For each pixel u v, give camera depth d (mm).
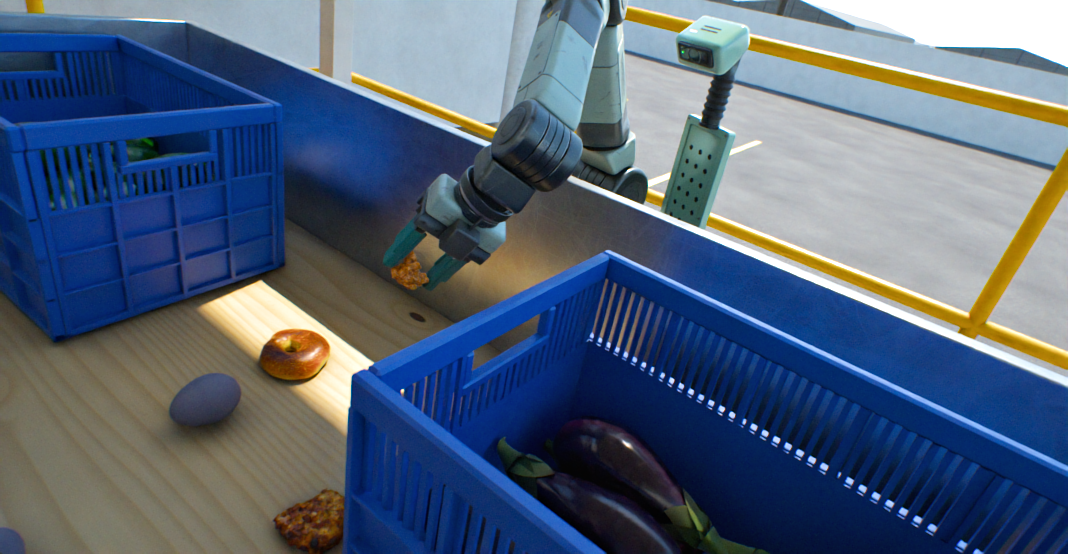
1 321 812
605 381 707
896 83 1485
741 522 643
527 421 655
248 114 891
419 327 984
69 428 679
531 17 5137
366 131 1015
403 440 385
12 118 1042
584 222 799
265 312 942
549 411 695
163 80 1082
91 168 953
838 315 638
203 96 1025
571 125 623
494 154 594
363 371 408
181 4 2842
